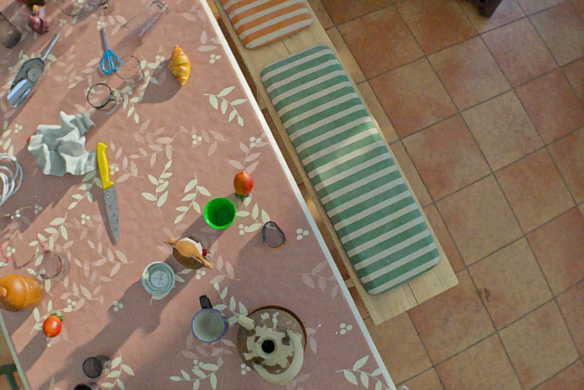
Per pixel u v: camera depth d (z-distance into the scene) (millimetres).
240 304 1353
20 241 1395
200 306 1353
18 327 1339
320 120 1720
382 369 1303
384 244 1633
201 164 1433
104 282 1369
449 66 2290
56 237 1396
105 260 1381
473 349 2029
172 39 1516
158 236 1393
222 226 1382
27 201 1420
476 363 2017
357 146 1700
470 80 2275
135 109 1471
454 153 2204
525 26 2334
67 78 1498
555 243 2113
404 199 1663
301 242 1380
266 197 1408
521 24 2337
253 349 1141
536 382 1990
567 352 2012
